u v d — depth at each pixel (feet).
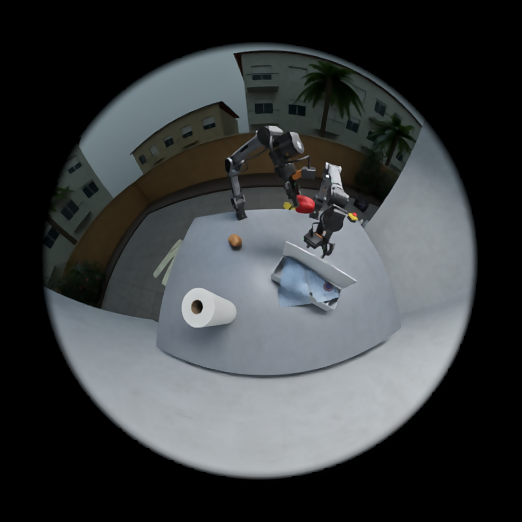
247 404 0.570
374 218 4.225
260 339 1.235
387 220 3.270
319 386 0.761
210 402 0.504
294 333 1.243
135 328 1.647
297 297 1.370
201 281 1.714
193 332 1.274
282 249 1.950
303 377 1.092
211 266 1.855
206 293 0.853
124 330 1.150
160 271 5.055
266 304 1.484
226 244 2.091
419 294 1.410
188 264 1.909
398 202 2.256
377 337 0.924
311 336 1.191
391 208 2.807
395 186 2.094
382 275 1.478
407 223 2.034
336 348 1.031
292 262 1.455
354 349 0.949
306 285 1.344
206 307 0.791
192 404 0.390
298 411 0.411
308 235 1.260
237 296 1.565
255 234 2.177
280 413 0.421
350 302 1.349
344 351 0.976
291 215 2.454
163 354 1.206
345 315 1.261
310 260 1.297
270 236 2.126
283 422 0.295
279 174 0.950
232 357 1.105
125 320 1.708
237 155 1.082
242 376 1.223
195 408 0.350
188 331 1.276
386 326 0.961
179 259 1.991
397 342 0.780
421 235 1.368
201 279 1.733
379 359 0.713
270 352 1.132
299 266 1.403
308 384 0.874
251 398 0.684
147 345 1.207
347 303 1.350
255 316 1.404
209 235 2.268
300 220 2.349
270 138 0.599
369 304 1.260
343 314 1.275
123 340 0.798
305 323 1.297
